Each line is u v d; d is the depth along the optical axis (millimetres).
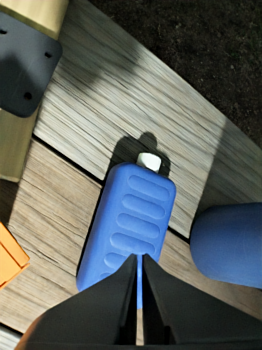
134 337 110
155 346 62
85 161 305
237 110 1411
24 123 269
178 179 346
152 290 96
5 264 154
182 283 100
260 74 1509
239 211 301
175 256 334
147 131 336
